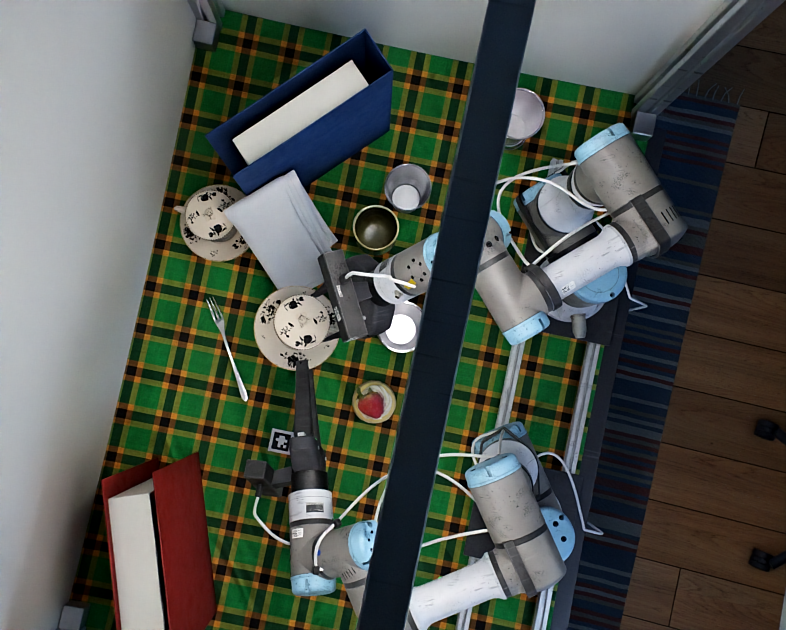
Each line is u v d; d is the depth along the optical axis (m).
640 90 1.573
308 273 1.542
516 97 1.524
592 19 1.342
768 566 2.318
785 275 2.397
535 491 1.356
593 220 1.208
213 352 1.585
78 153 1.166
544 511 1.344
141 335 1.586
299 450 1.234
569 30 1.394
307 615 1.566
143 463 1.477
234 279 1.591
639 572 2.362
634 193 1.140
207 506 1.573
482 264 1.144
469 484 1.152
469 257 0.679
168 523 1.306
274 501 1.574
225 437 1.579
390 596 0.667
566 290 1.153
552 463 1.578
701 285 2.395
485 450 1.341
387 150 1.601
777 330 2.390
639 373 2.379
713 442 2.377
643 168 1.145
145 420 1.580
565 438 1.580
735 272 2.397
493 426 1.580
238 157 1.459
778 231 2.401
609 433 2.372
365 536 1.133
